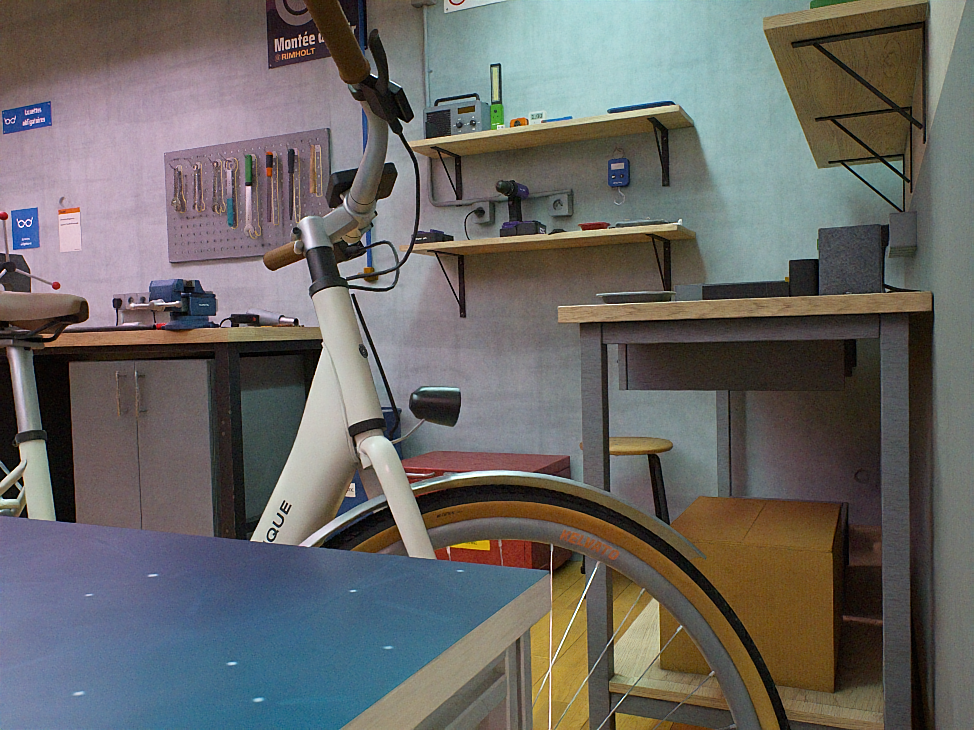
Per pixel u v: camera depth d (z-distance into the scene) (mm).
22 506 1294
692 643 1563
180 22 3837
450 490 1005
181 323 2981
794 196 2783
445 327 3347
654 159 2970
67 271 4218
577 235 2787
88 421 3276
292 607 457
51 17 4178
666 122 2836
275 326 3233
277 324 3440
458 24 3260
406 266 3408
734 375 1659
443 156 3279
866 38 1450
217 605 464
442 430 3375
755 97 2819
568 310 1506
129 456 3193
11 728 322
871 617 1836
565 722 1863
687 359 1695
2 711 337
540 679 2097
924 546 1607
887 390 1324
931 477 1371
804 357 1603
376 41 824
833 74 1655
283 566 540
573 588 2828
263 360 3290
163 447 3119
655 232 2701
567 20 3077
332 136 3525
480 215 3220
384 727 342
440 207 3331
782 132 2789
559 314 1514
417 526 938
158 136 3925
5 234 3659
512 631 459
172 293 2922
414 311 3402
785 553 1487
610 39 3014
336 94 3507
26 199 4317
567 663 2193
